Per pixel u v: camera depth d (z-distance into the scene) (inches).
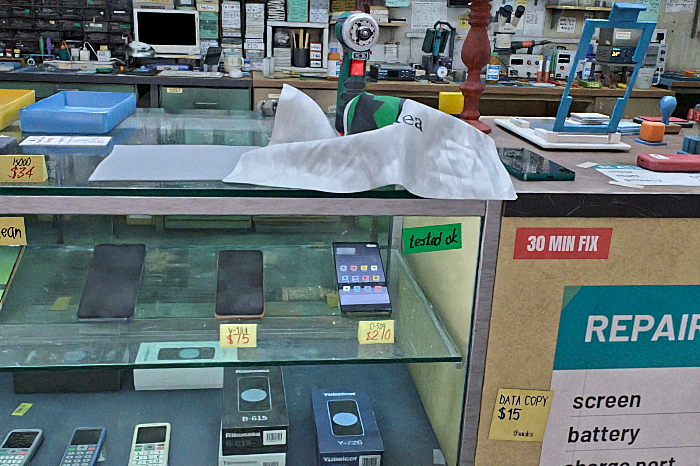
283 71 140.77
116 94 49.27
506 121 49.85
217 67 133.96
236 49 142.39
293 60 149.16
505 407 36.22
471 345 35.00
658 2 160.44
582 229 33.73
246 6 140.24
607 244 34.14
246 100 131.22
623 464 38.28
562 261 34.14
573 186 33.98
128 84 127.86
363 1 152.46
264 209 31.55
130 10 139.43
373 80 133.95
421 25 155.55
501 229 33.25
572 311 35.03
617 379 36.57
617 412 37.20
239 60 137.08
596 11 158.95
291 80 130.69
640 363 36.44
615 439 37.71
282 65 146.61
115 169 33.15
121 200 30.65
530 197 32.68
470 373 35.42
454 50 158.14
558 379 36.13
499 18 140.42
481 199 32.68
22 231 30.67
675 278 35.19
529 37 158.90
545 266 34.11
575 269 34.36
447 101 51.45
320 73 145.38
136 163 34.56
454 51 158.20
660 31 162.19
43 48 136.03
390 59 156.91
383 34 155.18
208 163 35.25
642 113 141.18
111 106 49.49
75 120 41.06
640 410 37.34
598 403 36.88
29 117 40.78
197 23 137.12
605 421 37.28
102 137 40.19
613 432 37.56
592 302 35.01
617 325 35.59
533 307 34.71
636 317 35.58
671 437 38.12
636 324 35.70
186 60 141.85
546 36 159.71
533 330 35.11
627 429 37.61
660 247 34.56
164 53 138.60
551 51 155.19
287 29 150.85
